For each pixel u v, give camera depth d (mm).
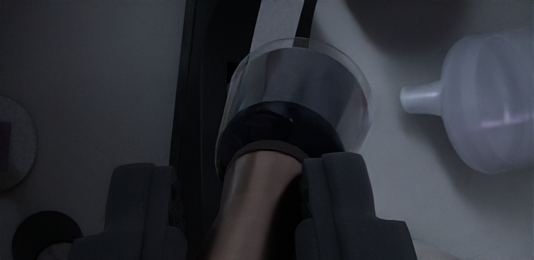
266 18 374
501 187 517
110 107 413
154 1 410
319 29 447
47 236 384
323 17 446
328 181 147
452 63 483
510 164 516
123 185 147
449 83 486
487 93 497
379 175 481
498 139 508
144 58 414
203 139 391
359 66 461
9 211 405
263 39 380
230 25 387
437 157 494
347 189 144
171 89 423
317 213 139
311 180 148
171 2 413
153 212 141
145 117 421
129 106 417
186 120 400
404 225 136
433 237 505
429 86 481
